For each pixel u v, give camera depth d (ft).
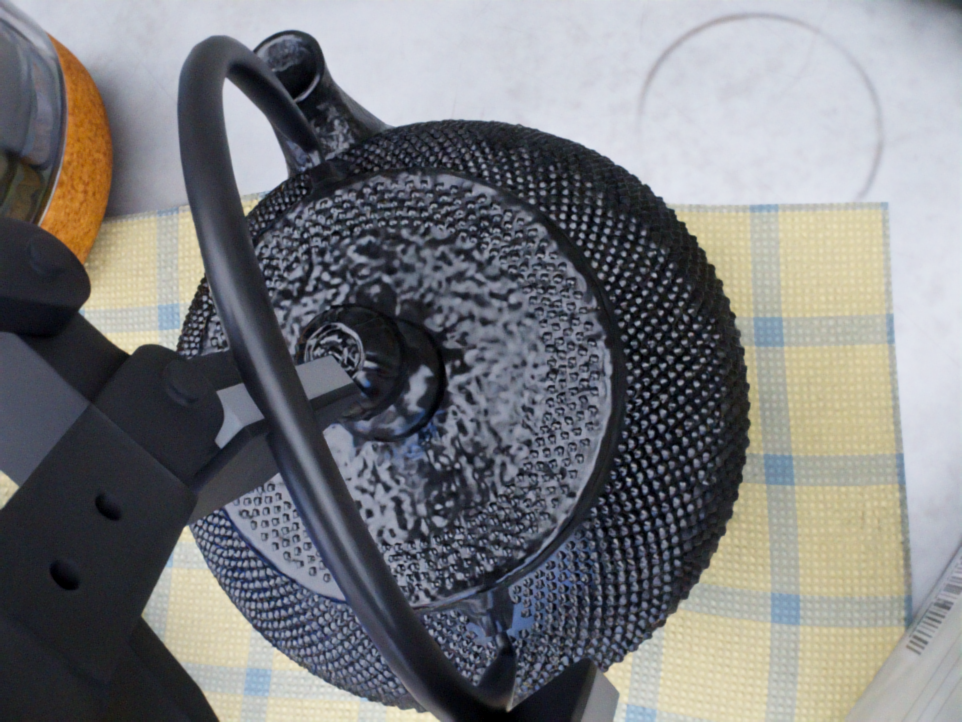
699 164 0.779
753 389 0.744
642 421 0.562
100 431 0.247
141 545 0.230
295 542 0.564
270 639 0.662
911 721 0.552
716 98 0.784
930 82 0.747
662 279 0.594
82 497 0.224
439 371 0.545
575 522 0.551
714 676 0.721
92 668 0.190
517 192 0.592
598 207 0.600
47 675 0.170
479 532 0.541
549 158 0.623
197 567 0.822
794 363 0.739
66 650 0.188
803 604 0.713
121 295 0.873
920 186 0.738
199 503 0.380
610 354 0.543
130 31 0.918
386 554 0.550
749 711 0.712
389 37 0.854
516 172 0.605
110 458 0.243
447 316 0.558
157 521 0.241
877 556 0.705
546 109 0.813
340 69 0.860
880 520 0.708
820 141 0.761
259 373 0.365
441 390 0.546
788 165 0.764
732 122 0.778
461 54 0.837
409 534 0.548
